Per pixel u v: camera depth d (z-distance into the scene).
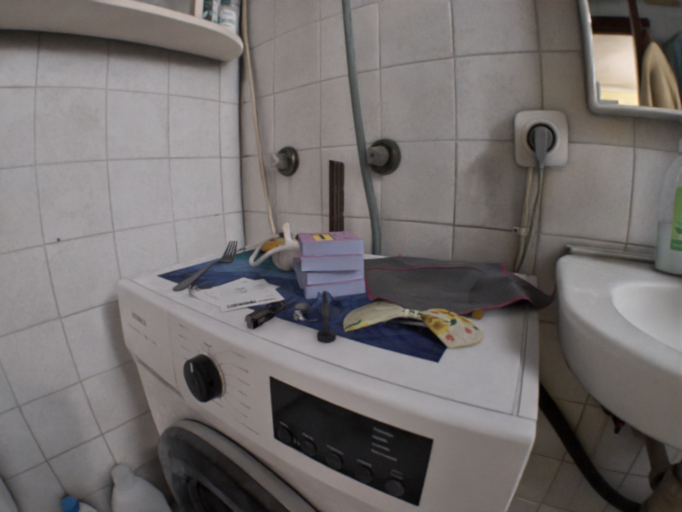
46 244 0.466
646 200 0.366
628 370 0.161
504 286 0.360
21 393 0.419
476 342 0.273
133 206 0.617
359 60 0.593
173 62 0.627
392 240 0.639
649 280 0.294
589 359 0.199
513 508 0.579
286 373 0.255
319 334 0.288
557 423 0.475
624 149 0.371
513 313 0.331
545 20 0.388
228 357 0.298
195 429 0.362
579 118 0.402
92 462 0.539
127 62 0.536
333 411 0.232
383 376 0.232
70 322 0.516
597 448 0.458
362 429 0.219
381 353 0.265
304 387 0.246
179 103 0.666
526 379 0.213
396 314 0.305
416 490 0.200
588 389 0.203
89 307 0.551
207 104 0.731
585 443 0.472
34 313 0.451
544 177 0.455
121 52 0.518
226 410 0.318
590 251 0.420
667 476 0.244
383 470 0.214
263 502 0.277
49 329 0.478
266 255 0.488
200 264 0.556
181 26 0.500
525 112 0.438
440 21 0.485
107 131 0.538
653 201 0.359
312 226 0.750
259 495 0.282
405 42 0.532
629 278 0.306
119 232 0.597
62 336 0.501
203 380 0.291
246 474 0.300
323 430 0.241
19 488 0.378
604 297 0.257
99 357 0.572
